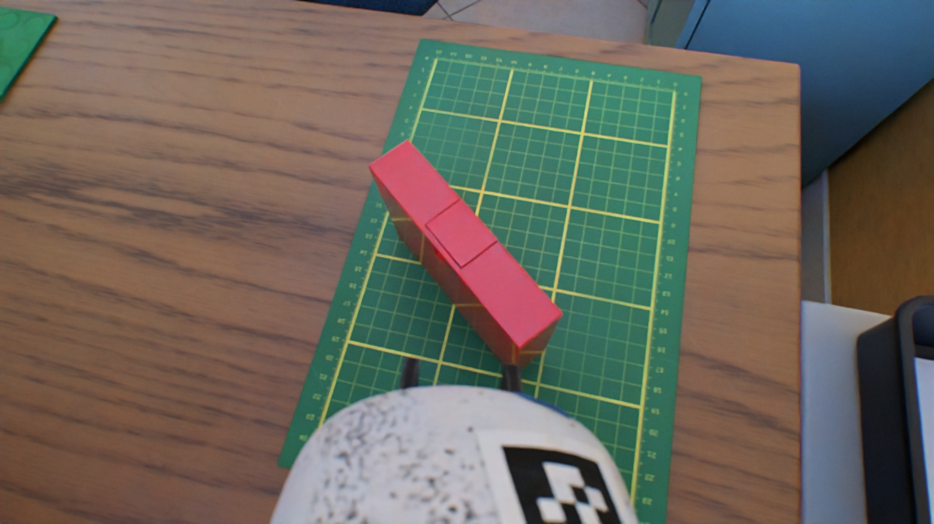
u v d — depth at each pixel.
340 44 0.325
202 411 0.245
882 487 0.251
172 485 0.233
